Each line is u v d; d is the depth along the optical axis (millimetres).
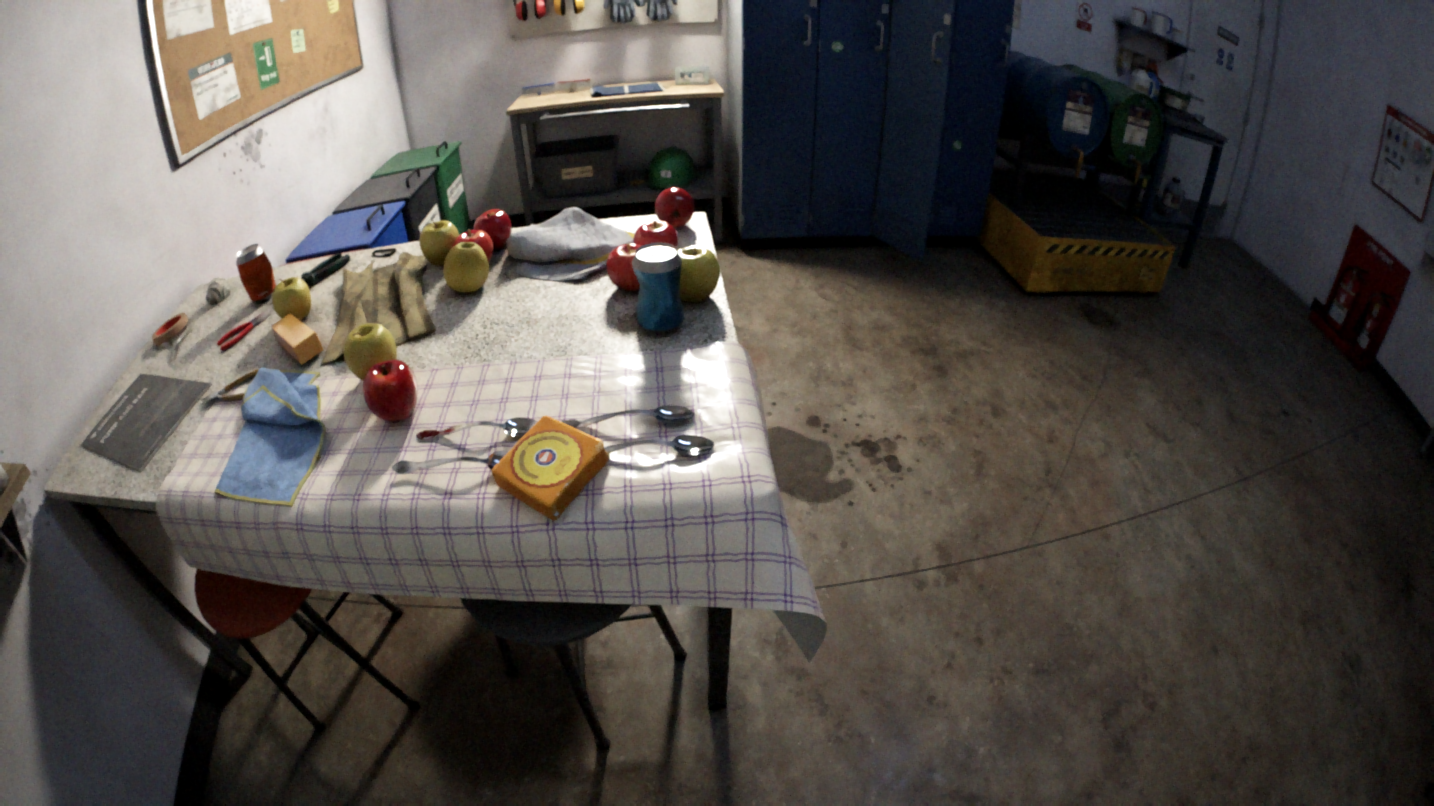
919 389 1816
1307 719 651
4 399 437
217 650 909
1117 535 1291
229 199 1181
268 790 781
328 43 1573
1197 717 818
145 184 830
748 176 2323
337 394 702
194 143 978
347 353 668
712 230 2770
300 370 750
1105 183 2804
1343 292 1889
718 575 551
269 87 1273
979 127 2209
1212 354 1933
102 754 464
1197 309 2241
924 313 2170
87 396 679
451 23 2142
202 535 538
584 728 1018
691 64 2408
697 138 2642
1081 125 2001
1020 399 1758
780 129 2200
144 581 728
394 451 617
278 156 1405
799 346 2013
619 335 788
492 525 548
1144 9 2109
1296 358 1894
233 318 897
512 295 884
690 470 590
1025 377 1847
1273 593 1000
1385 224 1470
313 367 755
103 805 392
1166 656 975
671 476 584
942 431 1661
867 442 1640
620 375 719
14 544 406
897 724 994
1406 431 1322
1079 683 986
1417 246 1198
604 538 549
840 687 1076
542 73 2363
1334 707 622
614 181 2453
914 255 2356
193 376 750
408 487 569
